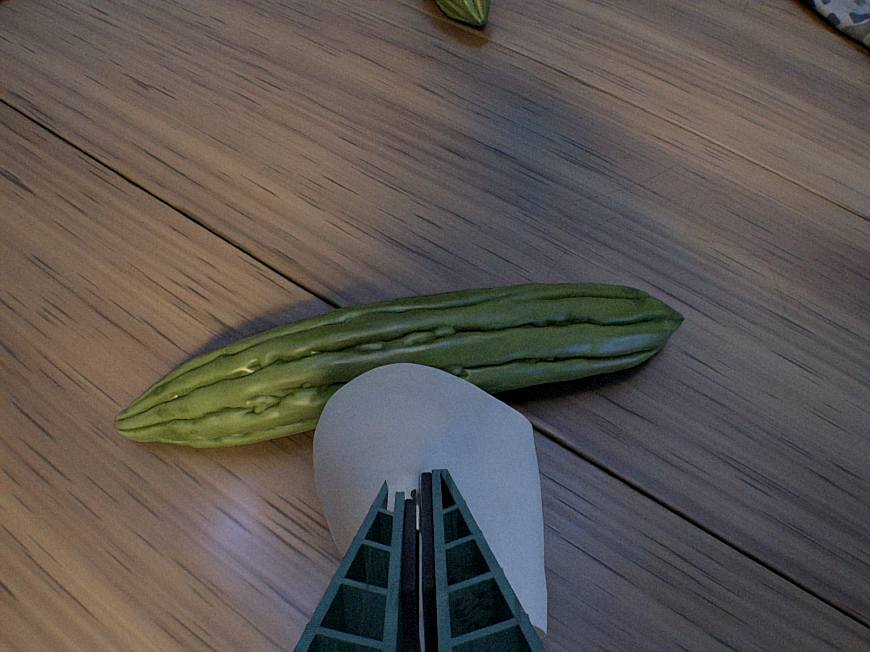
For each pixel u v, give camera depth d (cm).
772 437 20.4
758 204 26.1
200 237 23.3
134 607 16.5
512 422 18.1
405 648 8.3
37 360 20.2
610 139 27.5
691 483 19.4
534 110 28.2
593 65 30.3
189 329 21.2
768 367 21.9
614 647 16.8
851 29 33.0
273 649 16.3
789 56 32.3
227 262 22.7
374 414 13.2
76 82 27.6
